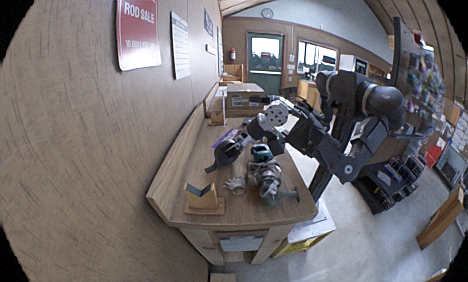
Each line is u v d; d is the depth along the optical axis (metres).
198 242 0.424
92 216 0.108
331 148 0.255
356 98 0.299
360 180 1.267
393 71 0.619
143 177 0.262
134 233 0.191
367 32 2.201
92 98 0.122
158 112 0.339
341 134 0.405
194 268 0.471
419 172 0.663
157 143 0.336
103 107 0.148
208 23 0.944
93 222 0.106
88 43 0.084
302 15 2.342
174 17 0.321
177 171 0.375
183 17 0.408
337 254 0.737
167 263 0.274
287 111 0.305
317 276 0.627
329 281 0.557
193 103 0.697
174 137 0.455
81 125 0.107
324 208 0.715
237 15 2.442
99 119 0.142
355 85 0.288
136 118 0.242
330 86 0.414
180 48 0.430
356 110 0.310
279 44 2.924
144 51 0.222
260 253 0.555
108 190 0.153
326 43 2.713
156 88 0.317
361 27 2.163
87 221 0.096
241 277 0.715
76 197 0.089
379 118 0.213
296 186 0.377
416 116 0.799
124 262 0.133
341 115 0.395
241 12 2.395
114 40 0.133
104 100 0.148
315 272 0.661
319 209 0.705
